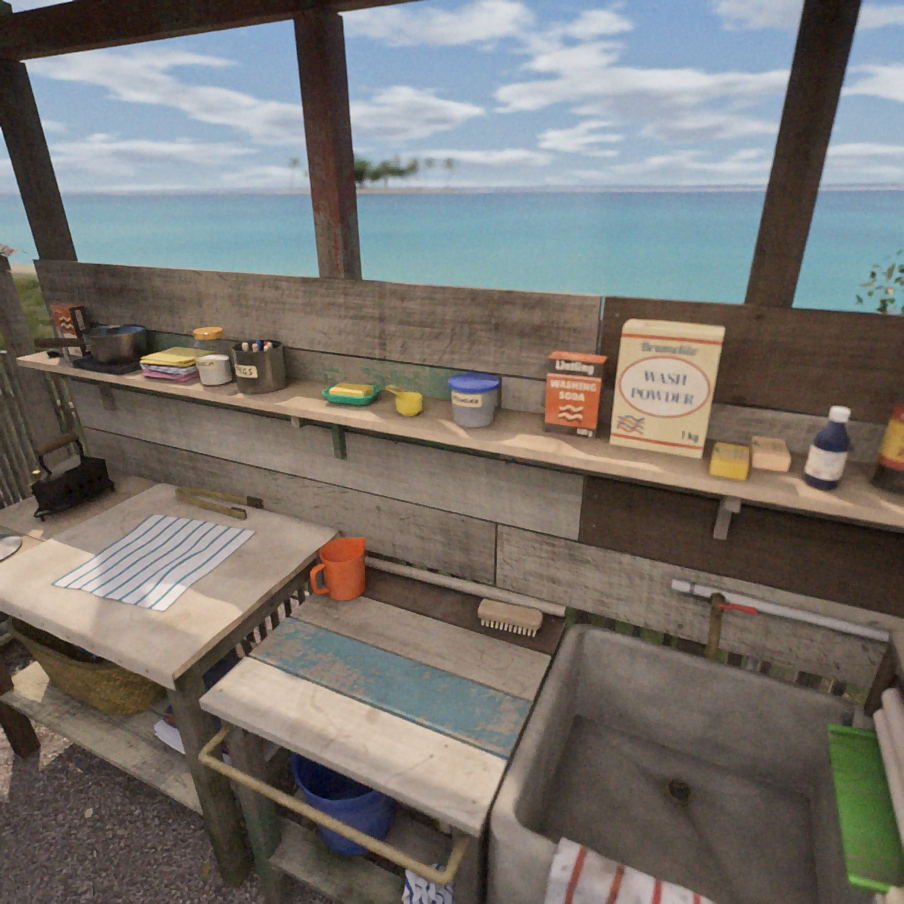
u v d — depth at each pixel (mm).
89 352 1771
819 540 1137
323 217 1356
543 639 1380
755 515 1172
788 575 1191
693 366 1013
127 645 1266
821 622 1170
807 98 909
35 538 1672
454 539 1535
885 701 1037
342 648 1358
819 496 937
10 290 2001
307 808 1090
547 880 948
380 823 1432
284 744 1144
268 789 1125
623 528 1310
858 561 1122
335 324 1433
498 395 1316
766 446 1043
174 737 1652
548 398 1158
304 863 1439
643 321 1071
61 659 1640
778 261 1007
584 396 1129
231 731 1272
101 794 1827
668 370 1034
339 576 1474
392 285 1323
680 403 1047
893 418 917
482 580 1548
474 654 1337
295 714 1190
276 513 1777
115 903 1548
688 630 1340
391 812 1474
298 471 1688
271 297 1485
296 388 1462
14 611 1423
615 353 1167
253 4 1244
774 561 1192
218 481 1863
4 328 2031
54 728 1727
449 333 1308
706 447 1114
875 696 1071
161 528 1686
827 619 1168
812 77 897
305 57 1226
